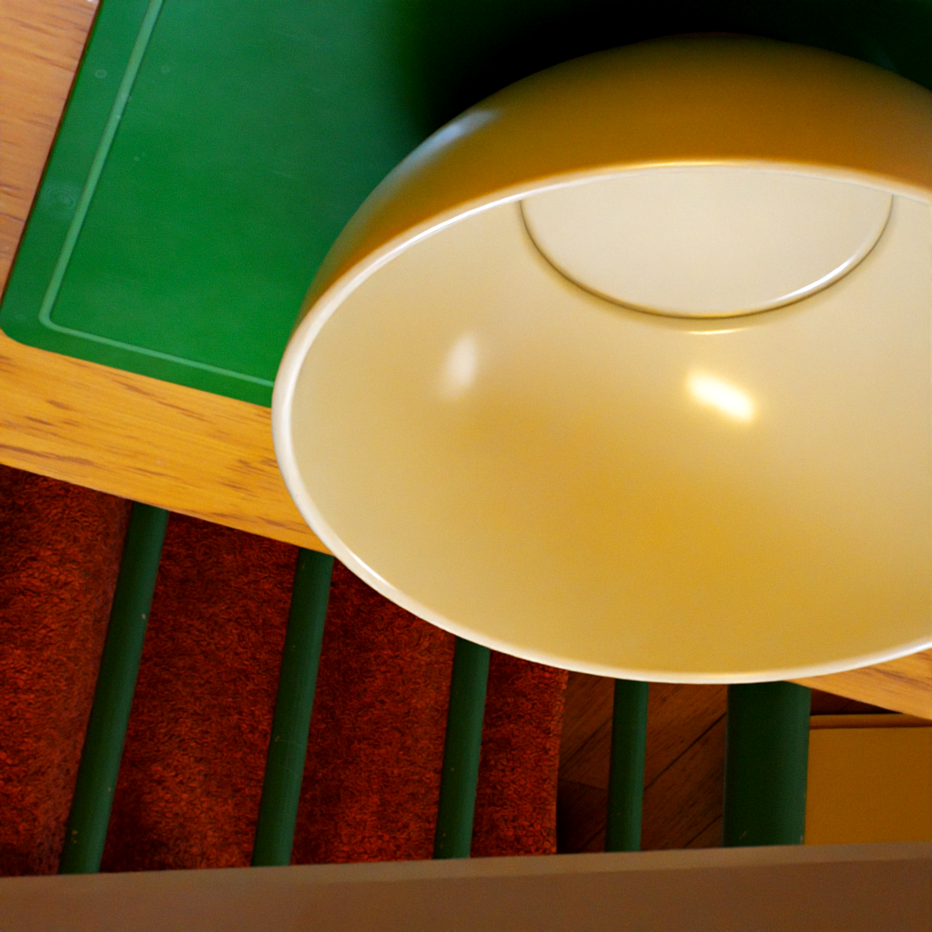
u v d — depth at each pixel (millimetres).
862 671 615
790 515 484
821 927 68
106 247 489
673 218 460
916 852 75
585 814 2263
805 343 478
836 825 2012
